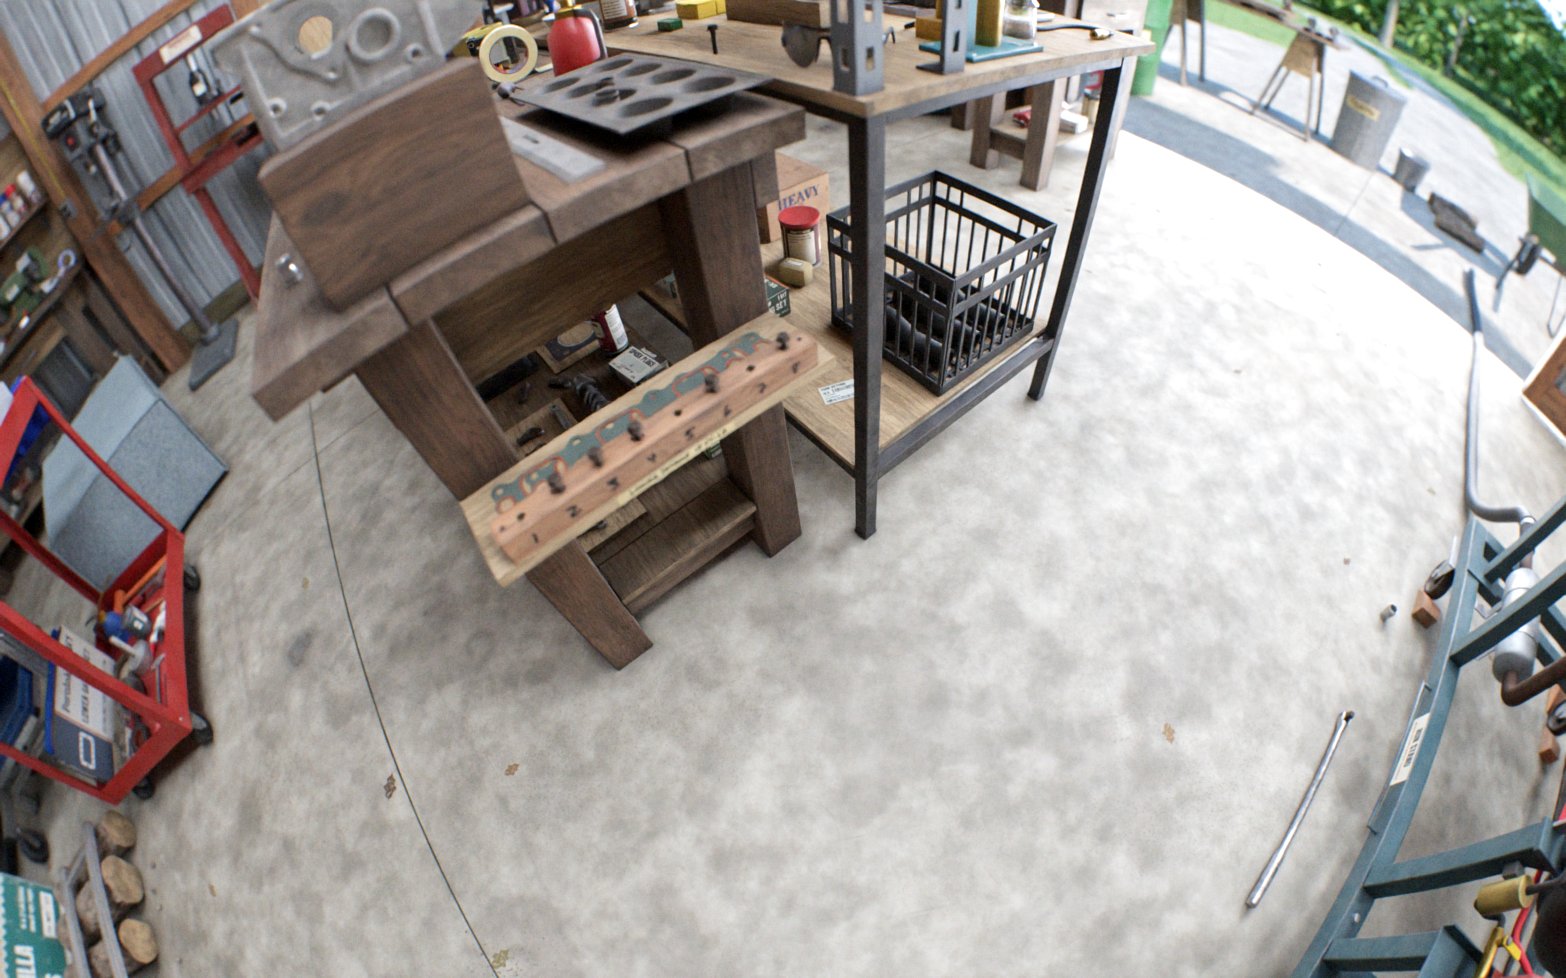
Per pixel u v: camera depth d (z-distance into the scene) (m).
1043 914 0.811
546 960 0.787
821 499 1.314
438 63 0.369
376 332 0.408
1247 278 1.790
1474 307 1.729
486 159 0.410
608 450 0.607
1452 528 1.143
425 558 1.275
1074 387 1.481
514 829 0.922
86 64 0.825
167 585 1.038
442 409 0.545
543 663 1.115
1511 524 1.122
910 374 1.202
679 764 0.996
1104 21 1.649
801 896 0.858
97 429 1.094
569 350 1.359
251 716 1.025
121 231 1.486
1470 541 0.908
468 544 1.292
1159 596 1.127
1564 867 0.252
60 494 0.936
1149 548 1.194
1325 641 1.025
